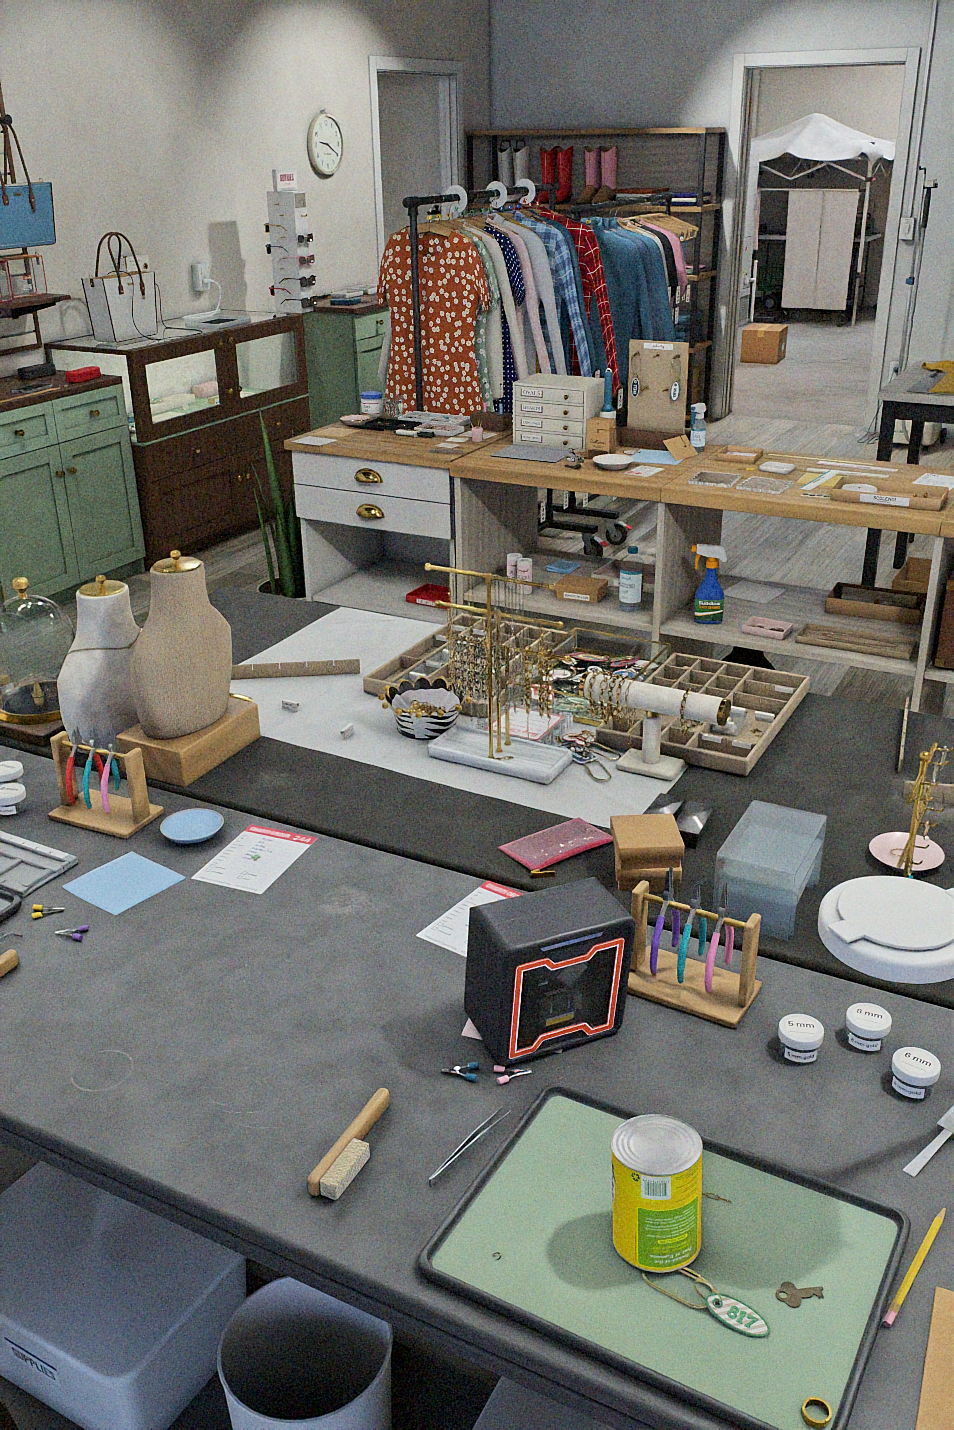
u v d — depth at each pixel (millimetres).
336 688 2181
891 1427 936
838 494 3201
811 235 11736
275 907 1571
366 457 3792
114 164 5530
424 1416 1917
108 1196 2041
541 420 3745
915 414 4587
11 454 4779
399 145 8663
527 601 3728
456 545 3737
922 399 4524
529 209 4961
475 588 3839
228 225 6252
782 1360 983
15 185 4889
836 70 12491
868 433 7867
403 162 8698
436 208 8501
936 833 1713
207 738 1886
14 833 1745
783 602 3691
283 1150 1197
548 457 3656
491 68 8160
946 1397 954
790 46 7292
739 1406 948
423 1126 1224
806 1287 1044
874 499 3166
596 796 1820
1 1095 1271
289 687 2189
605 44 7770
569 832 1706
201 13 5818
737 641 3431
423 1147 1199
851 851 1674
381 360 4768
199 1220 1152
